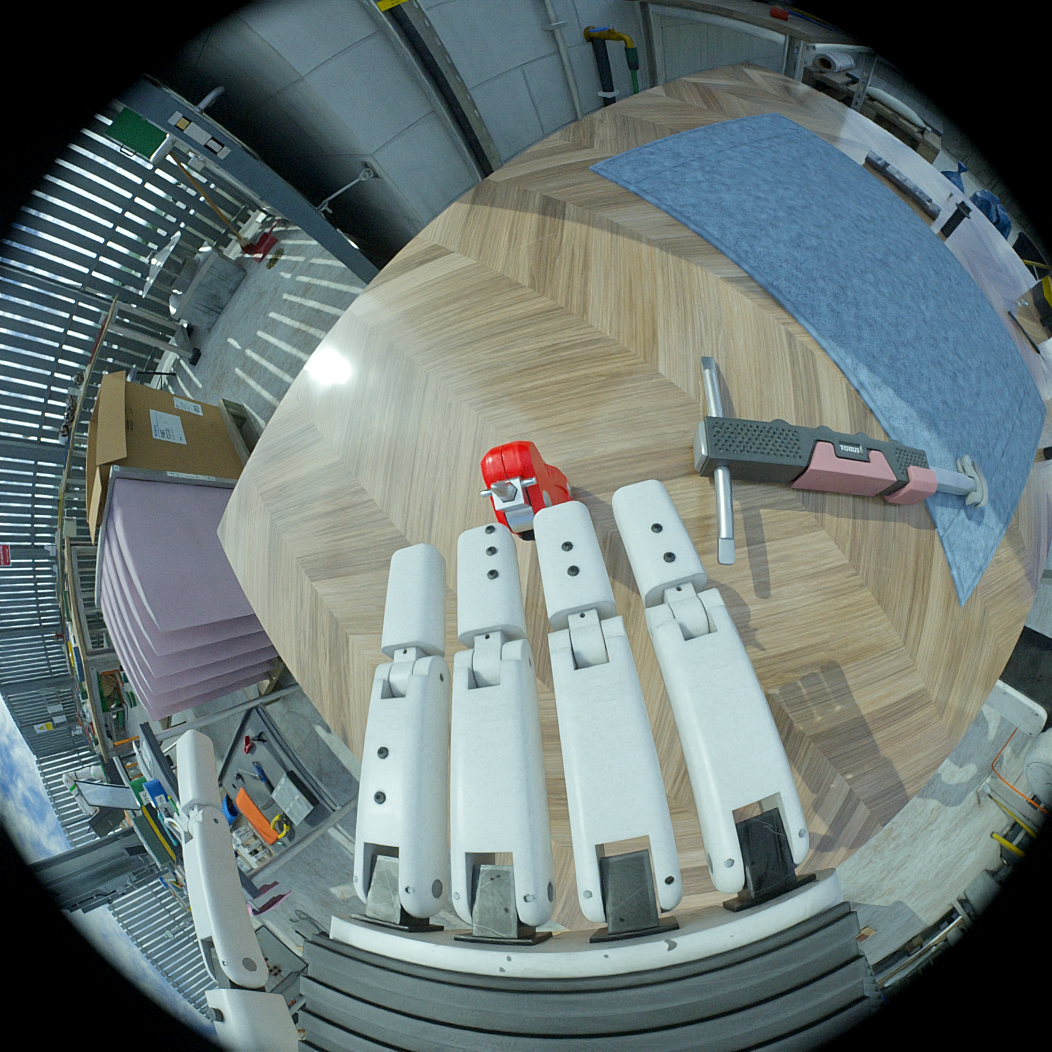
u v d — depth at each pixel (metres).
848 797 0.164
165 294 1.395
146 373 1.474
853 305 0.171
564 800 0.233
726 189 0.197
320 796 0.751
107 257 0.732
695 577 0.066
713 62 0.332
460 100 0.331
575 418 0.238
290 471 0.311
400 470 0.274
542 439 0.244
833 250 0.171
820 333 0.184
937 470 0.140
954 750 0.488
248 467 0.334
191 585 0.629
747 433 0.179
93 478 0.606
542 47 0.256
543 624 0.242
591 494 0.235
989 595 0.127
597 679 0.057
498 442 0.253
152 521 0.618
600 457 0.234
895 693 0.162
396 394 0.278
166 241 1.082
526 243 0.251
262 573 0.322
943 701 0.140
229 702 1.398
